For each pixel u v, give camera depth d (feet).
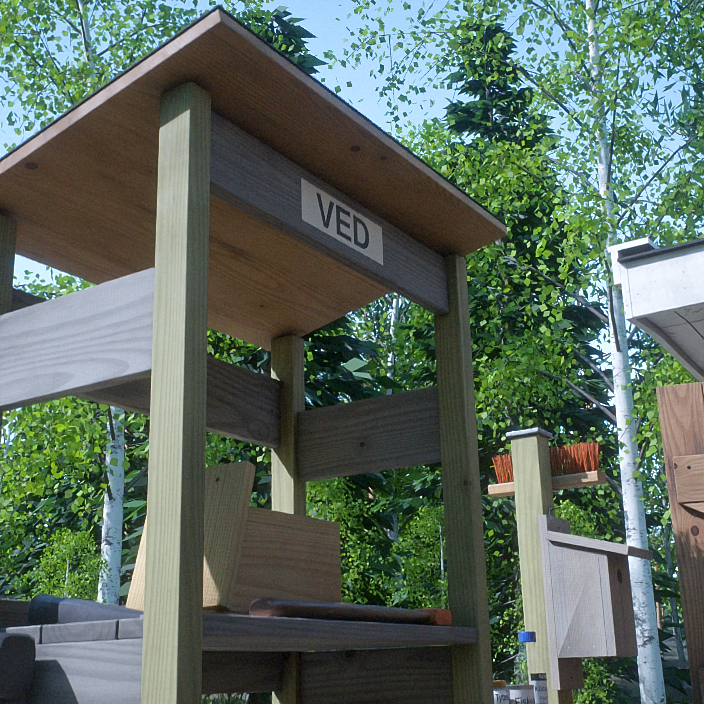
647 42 33.090
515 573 51.484
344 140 4.504
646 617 34.071
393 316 76.762
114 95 3.951
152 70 3.866
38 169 4.262
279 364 6.053
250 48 3.864
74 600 3.979
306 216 4.495
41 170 4.272
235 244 5.102
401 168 4.789
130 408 4.990
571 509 35.748
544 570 8.112
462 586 5.068
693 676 8.361
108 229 4.761
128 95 3.964
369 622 4.234
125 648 3.455
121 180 4.443
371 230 4.951
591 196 30.797
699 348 10.843
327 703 5.379
